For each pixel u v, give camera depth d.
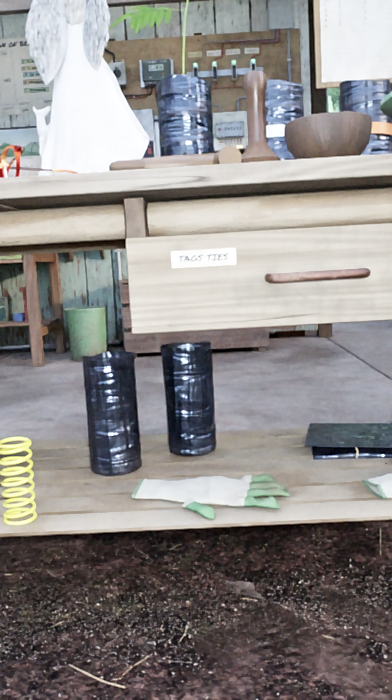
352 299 0.682
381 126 1.008
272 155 0.828
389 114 0.885
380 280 0.679
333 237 0.674
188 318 0.689
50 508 0.852
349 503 0.811
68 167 0.887
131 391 0.964
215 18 3.807
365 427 1.083
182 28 3.799
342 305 0.683
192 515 0.801
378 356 3.159
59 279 3.966
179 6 3.838
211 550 1.135
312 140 0.683
